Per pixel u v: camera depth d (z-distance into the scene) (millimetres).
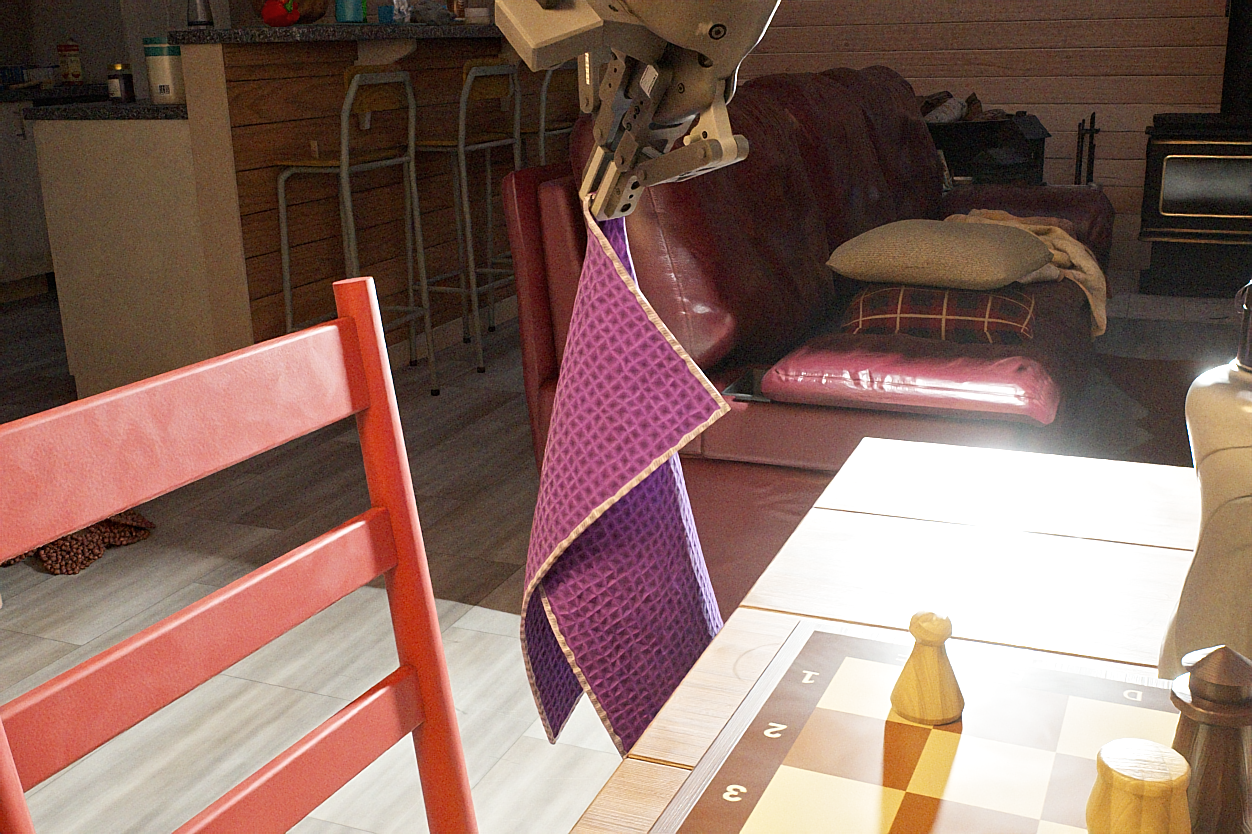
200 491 3158
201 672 740
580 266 2218
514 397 3922
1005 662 529
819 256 2759
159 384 717
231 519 2965
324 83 3801
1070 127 5658
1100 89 5569
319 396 834
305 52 3678
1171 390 3808
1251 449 499
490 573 2629
